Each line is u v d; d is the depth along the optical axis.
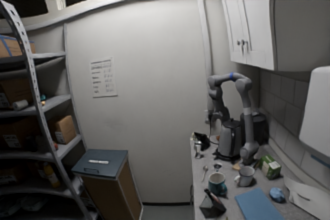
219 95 0.953
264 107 1.064
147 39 1.117
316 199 0.526
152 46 1.129
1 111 0.952
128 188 1.290
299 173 0.627
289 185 0.582
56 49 1.182
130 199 1.286
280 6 0.426
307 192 0.550
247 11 0.617
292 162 0.676
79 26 1.112
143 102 1.256
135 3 1.036
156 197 1.556
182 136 1.311
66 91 1.290
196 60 1.132
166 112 1.264
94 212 1.322
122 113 1.298
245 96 0.744
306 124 0.451
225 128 0.902
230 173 0.802
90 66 1.205
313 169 0.551
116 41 1.136
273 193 0.542
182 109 1.246
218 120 1.247
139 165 1.436
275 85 0.863
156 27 1.085
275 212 0.489
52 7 1.062
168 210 1.512
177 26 1.071
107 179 1.042
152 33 1.101
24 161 1.253
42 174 1.229
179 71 1.166
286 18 0.435
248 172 0.722
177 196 1.527
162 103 1.246
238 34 0.830
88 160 1.201
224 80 0.869
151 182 1.489
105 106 1.295
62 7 1.095
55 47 1.177
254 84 1.136
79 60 1.199
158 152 1.375
